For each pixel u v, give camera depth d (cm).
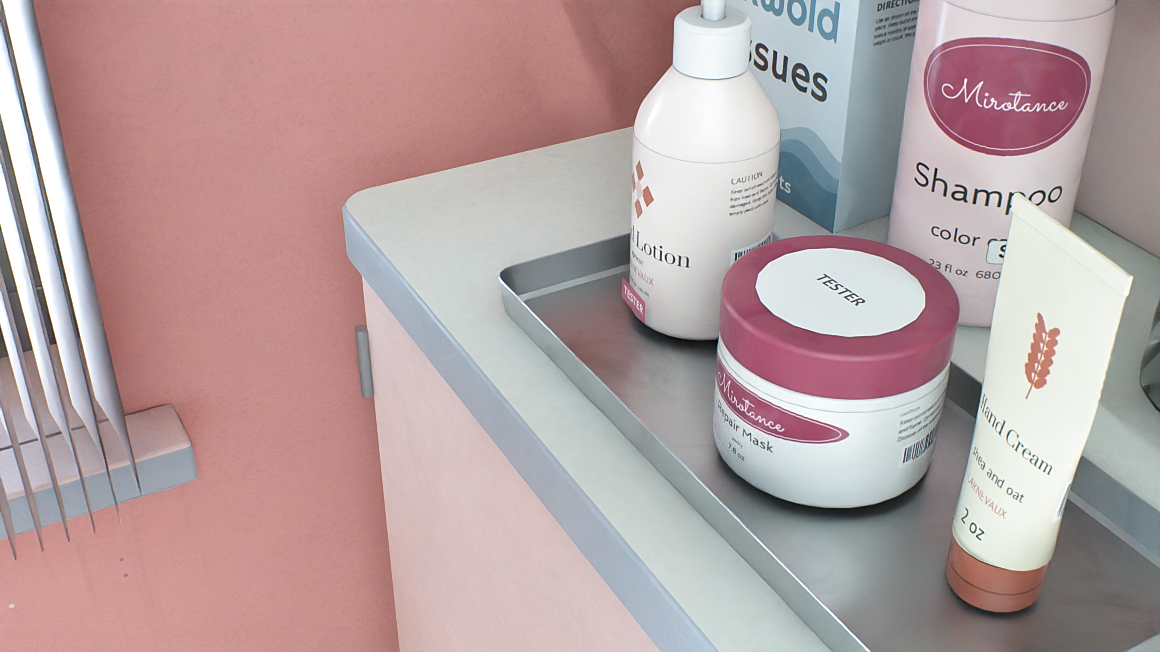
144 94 76.2
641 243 58.0
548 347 58.1
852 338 47.0
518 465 56.4
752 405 49.0
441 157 87.5
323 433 93.8
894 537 49.1
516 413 55.5
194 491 91.0
